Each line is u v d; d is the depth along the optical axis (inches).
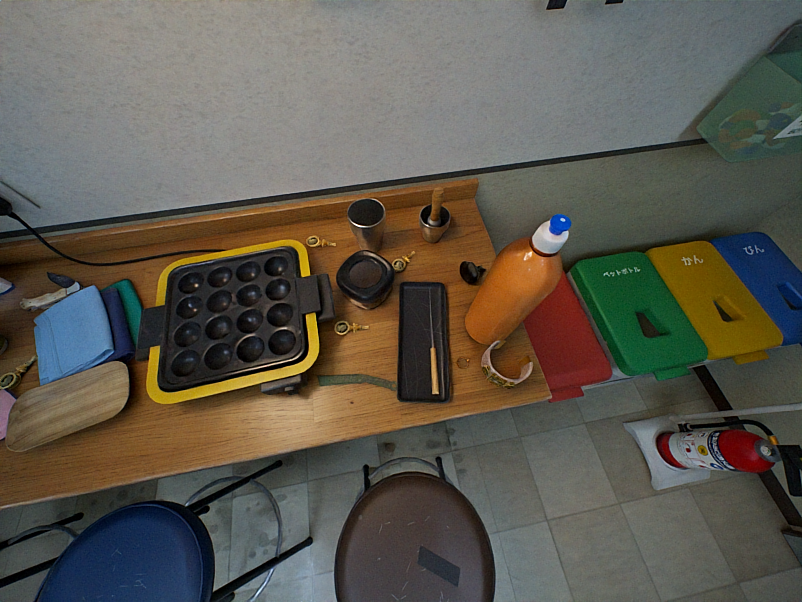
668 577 42.70
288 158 20.88
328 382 19.39
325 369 19.86
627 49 18.54
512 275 13.55
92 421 18.19
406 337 20.70
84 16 13.12
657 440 48.20
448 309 21.75
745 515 45.87
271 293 20.22
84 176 19.38
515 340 20.73
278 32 14.79
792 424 43.10
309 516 45.78
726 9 17.56
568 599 41.68
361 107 18.71
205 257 20.94
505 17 15.94
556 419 51.79
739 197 36.24
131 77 15.30
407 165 23.23
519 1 15.45
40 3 12.56
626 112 22.59
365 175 23.34
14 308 21.76
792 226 39.77
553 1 14.70
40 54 13.93
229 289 19.78
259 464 48.80
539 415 52.07
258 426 18.34
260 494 47.01
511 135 22.54
